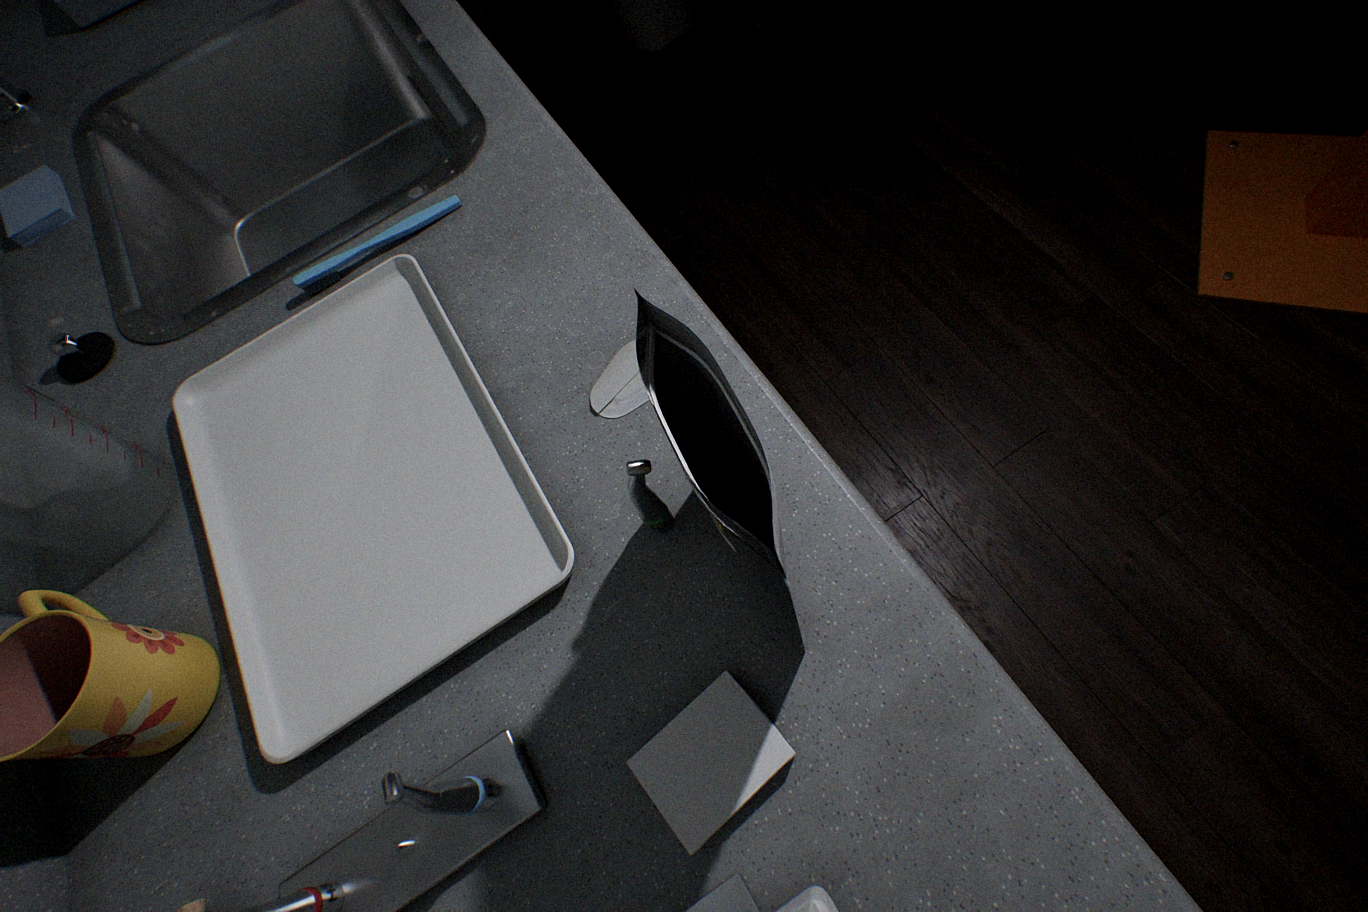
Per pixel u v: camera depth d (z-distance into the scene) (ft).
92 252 2.440
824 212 5.685
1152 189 5.209
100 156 2.662
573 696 1.493
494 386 1.881
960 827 1.266
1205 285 4.759
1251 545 4.058
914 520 4.480
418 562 1.682
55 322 2.313
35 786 1.578
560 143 2.247
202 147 3.067
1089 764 3.746
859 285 5.321
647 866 1.331
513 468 1.745
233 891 1.451
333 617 1.661
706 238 5.794
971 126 5.791
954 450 4.629
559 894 1.338
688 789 1.327
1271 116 5.289
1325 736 3.621
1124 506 4.278
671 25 6.629
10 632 1.431
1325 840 3.450
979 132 5.748
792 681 1.425
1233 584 3.989
